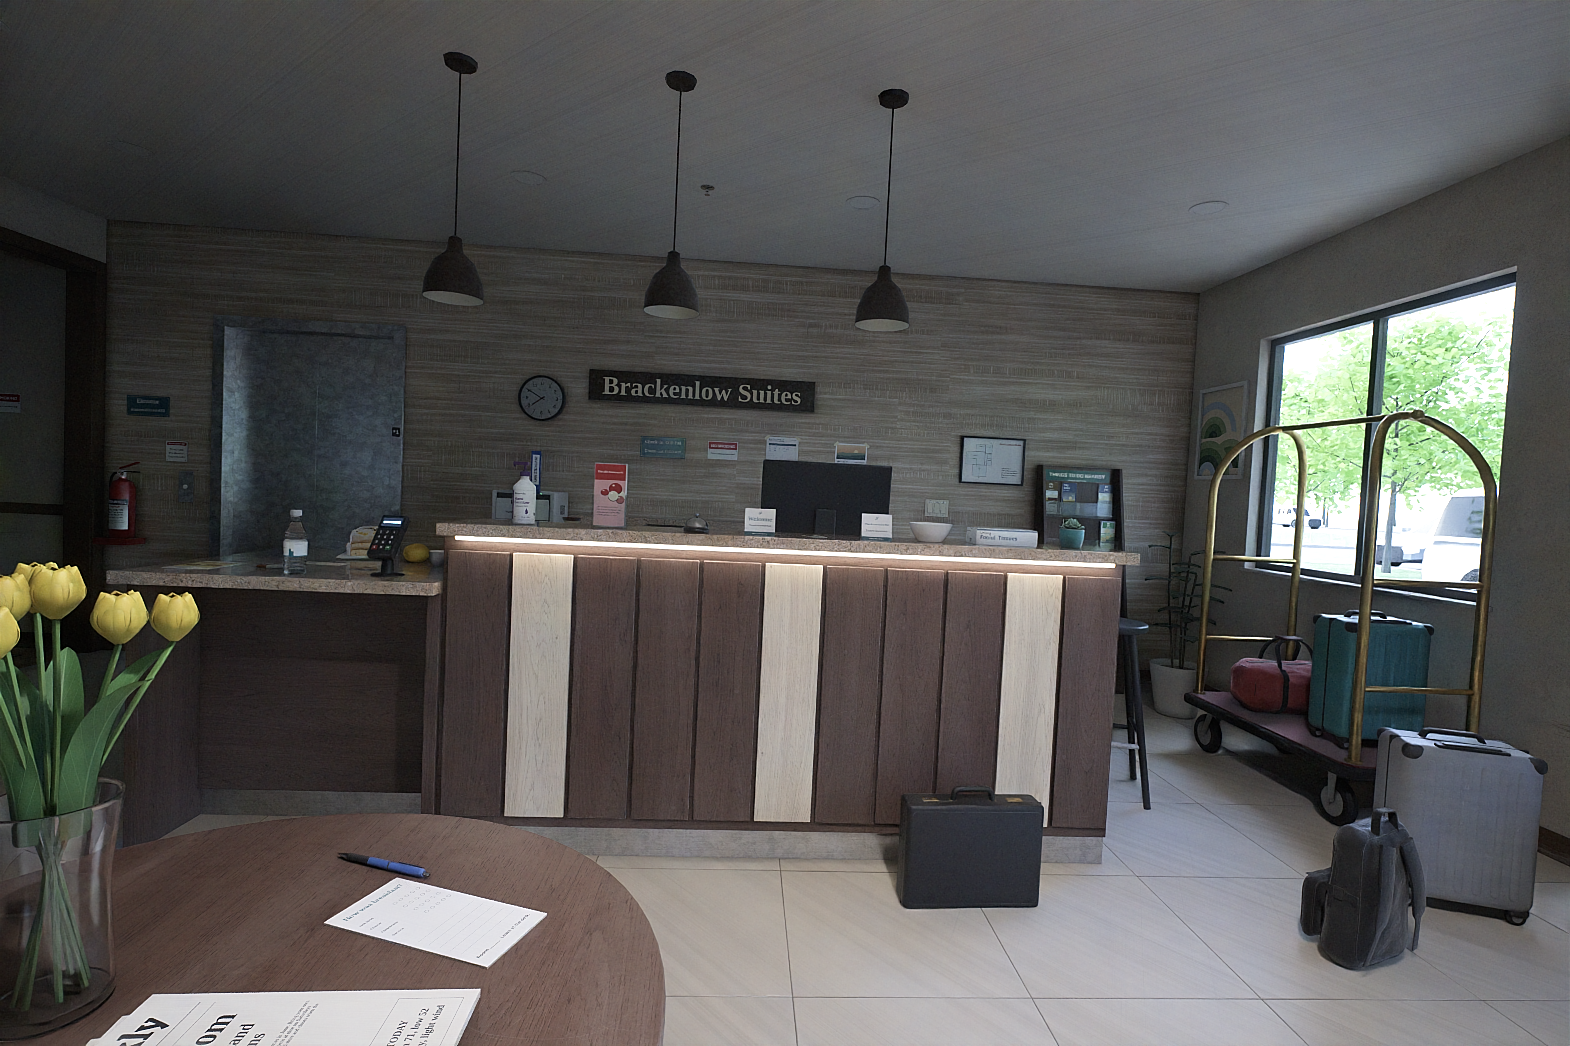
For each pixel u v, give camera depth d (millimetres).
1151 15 2268
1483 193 3164
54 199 4331
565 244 4748
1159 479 5174
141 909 811
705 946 2001
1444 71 2479
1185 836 2816
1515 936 2240
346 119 3193
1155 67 2534
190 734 2547
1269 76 2555
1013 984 1905
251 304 4758
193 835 977
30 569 671
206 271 4734
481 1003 692
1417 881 2031
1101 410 5129
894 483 5061
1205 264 4540
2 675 673
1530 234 2965
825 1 2275
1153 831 2846
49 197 4300
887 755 2474
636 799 2428
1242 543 4584
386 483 4936
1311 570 4112
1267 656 4324
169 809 2467
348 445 4912
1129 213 3807
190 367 4751
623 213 4151
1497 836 2284
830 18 2356
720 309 4942
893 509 5067
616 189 3815
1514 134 2857
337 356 4885
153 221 4684
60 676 652
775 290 4960
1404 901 2061
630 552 2411
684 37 2493
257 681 2587
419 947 765
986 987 1888
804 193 3751
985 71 2606
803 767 2458
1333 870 2060
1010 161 3288
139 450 4752
